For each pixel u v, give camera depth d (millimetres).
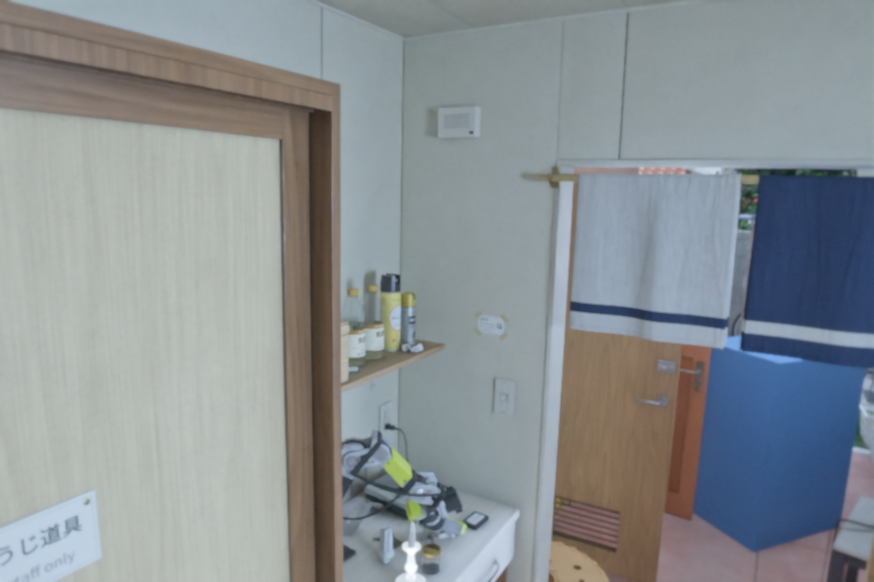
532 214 1760
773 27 1378
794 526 3128
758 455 3000
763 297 1421
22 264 560
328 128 855
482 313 1889
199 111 707
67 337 605
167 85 657
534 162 1736
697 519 3370
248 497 850
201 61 652
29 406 578
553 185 1708
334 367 912
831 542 3134
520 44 1711
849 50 1306
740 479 3111
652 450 2657
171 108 674
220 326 777
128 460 679
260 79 729
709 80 1466
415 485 1532
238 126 760
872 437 4192
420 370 2046
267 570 899
